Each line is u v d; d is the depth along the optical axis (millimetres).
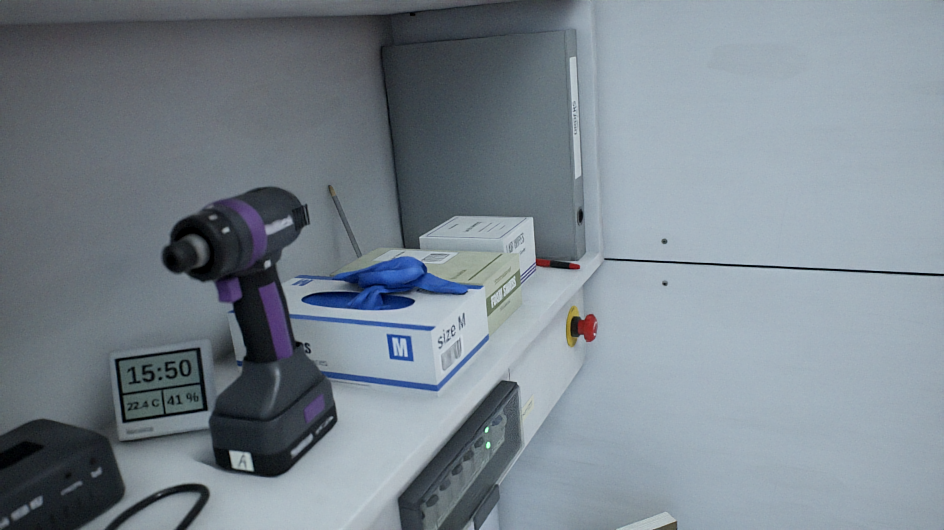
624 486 1218
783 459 1090
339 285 827
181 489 574
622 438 1192
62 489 526
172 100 751
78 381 670
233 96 827
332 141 997
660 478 1186
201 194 792
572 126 1008
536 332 858
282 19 895
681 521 1194
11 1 413
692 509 1178
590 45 1004
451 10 1072
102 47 676
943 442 989
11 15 508
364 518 543
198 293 794
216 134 807
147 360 656
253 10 698
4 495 494
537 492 1297
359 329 706
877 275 960
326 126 984
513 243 941
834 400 1032
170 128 750
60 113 642
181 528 523
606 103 1039
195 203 785
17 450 556
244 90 842
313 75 954
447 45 1041
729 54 954
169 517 548
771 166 974
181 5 555
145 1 492
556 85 993
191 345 662
